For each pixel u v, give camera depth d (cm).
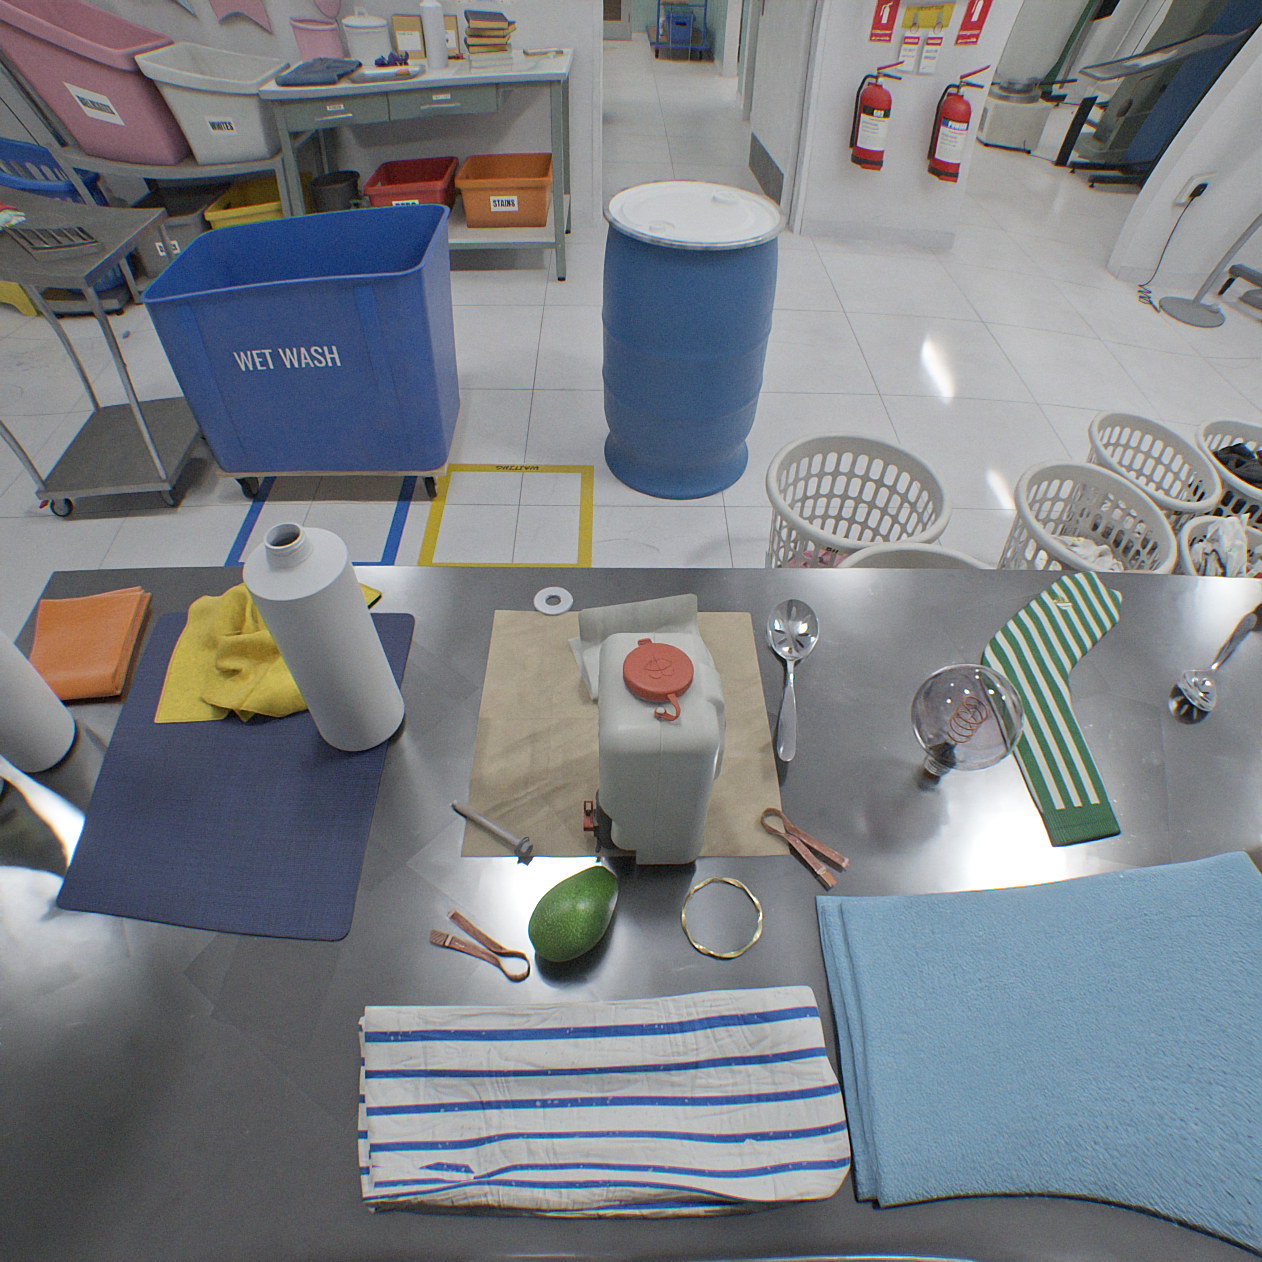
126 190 323.3
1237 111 315.9
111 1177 49.3
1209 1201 49.4
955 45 287.4
